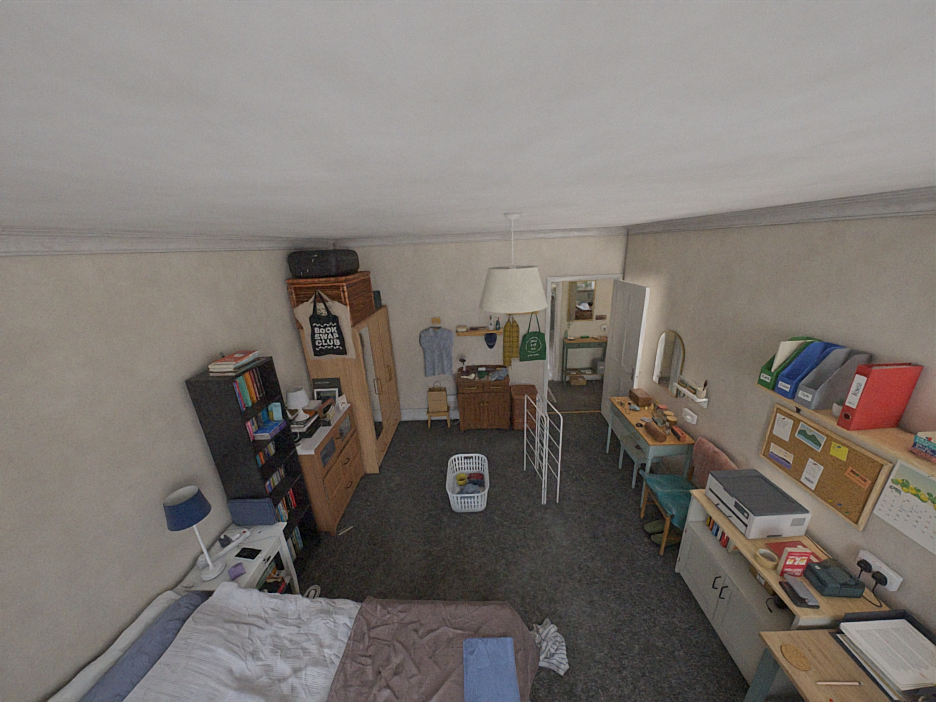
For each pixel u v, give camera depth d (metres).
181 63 0.241
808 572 1.561
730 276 2.336
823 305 1.707
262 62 0.245
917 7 0.212
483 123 0.392
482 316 4.238
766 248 2.034
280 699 1.379
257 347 2.547
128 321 1.607
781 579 1.587
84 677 1.303
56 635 1.281
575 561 2.533
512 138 0.453
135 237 1.611
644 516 2.913
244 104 0.312
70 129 0.346
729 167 0.711
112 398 1.523
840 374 1.525
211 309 2.118
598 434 4.180
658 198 1.227
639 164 0.647
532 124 0.403
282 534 2.175
